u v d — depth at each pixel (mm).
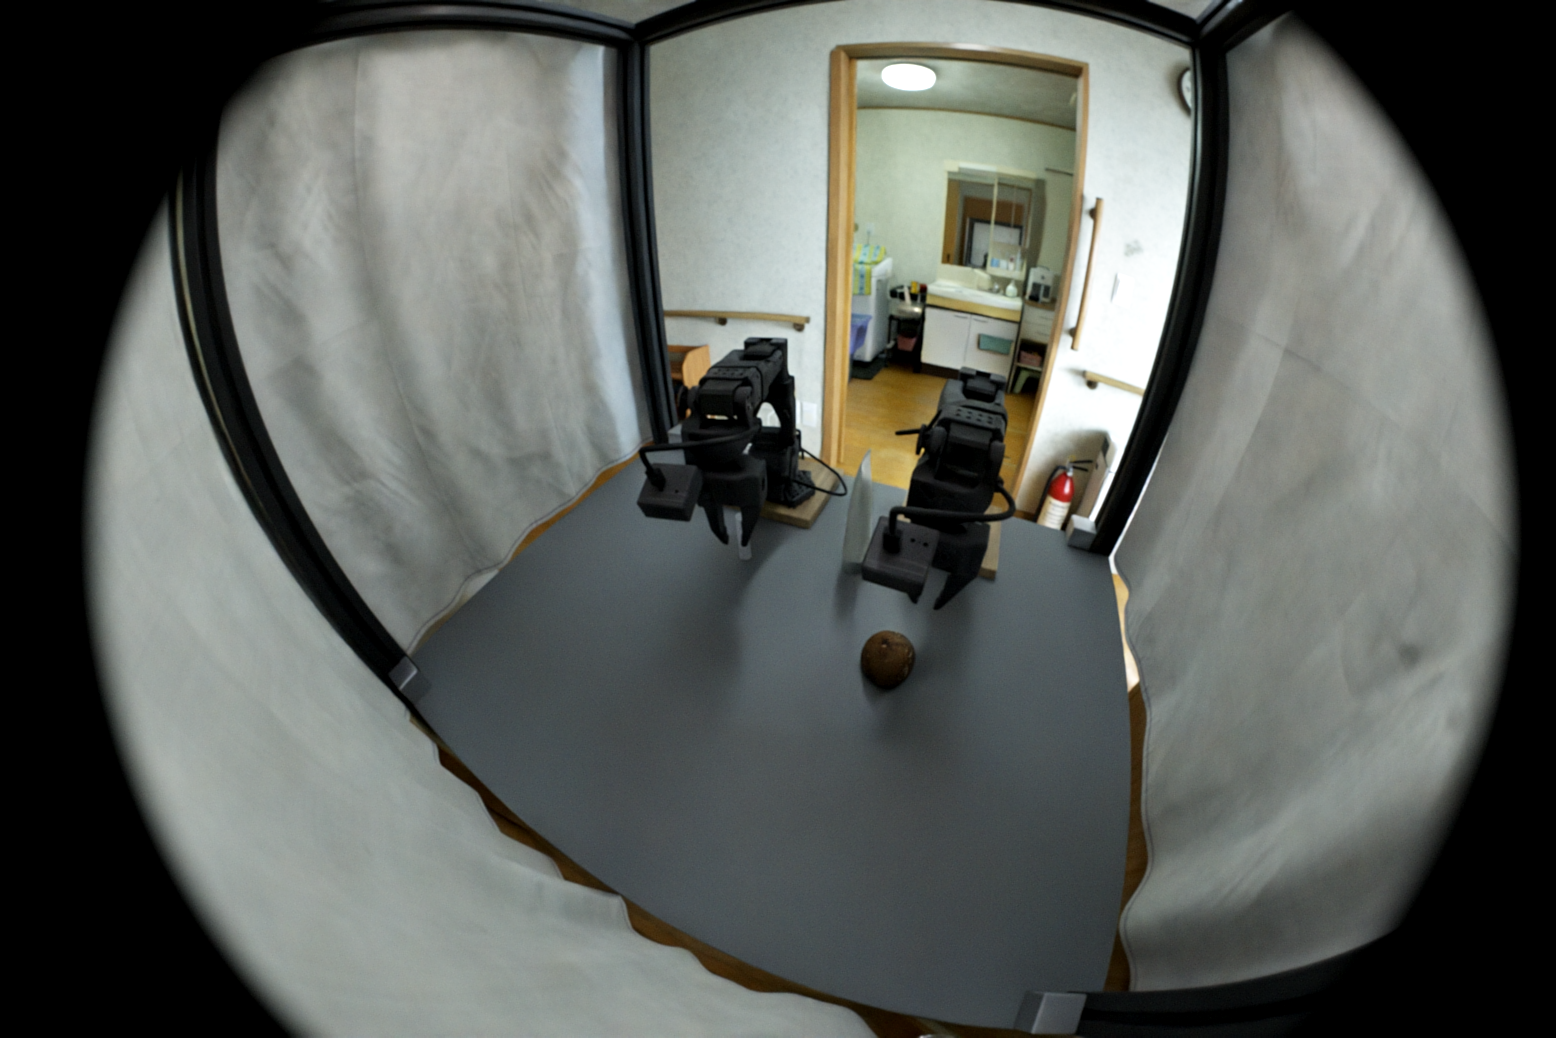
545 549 594
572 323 588
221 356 113
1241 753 189
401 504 395
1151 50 497
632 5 799
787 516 633
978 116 2267
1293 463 204
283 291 169
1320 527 166
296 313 194
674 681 435
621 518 653
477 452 492
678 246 1798
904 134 2608
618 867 279
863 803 336
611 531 628
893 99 2284
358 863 57
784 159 1377
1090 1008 133
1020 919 236
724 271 1803
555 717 388
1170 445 437
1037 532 629
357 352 290
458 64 194
